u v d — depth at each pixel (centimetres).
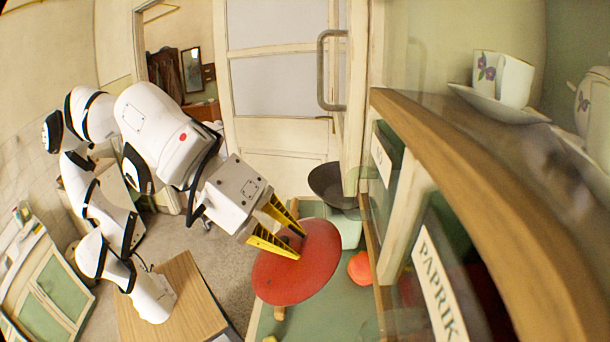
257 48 113.9
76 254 27.4
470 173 5.6
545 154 6.8
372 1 16.5
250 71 123.6
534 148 7.4
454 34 16.8
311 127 130.5
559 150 7.6
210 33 276.7
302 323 42.5
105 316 85.9
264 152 148.8
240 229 26.6
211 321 54.8
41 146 67.5
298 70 117.1
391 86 20.5
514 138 8.6
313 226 35.1
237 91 132.1
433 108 12.9
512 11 13.1
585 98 5.6
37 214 60.8
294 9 99.9
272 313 44.6
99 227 36.1
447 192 7.0
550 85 14.8
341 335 39.5
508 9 13.2
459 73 18.8
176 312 54.9
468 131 8.8
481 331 9.0
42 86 57.5
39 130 63.2
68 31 68.7
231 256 161.5
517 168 5.5
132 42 115.9
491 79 11.2
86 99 24.3
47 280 44.3
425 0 15.5
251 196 26.7
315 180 60.3
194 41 281.9
